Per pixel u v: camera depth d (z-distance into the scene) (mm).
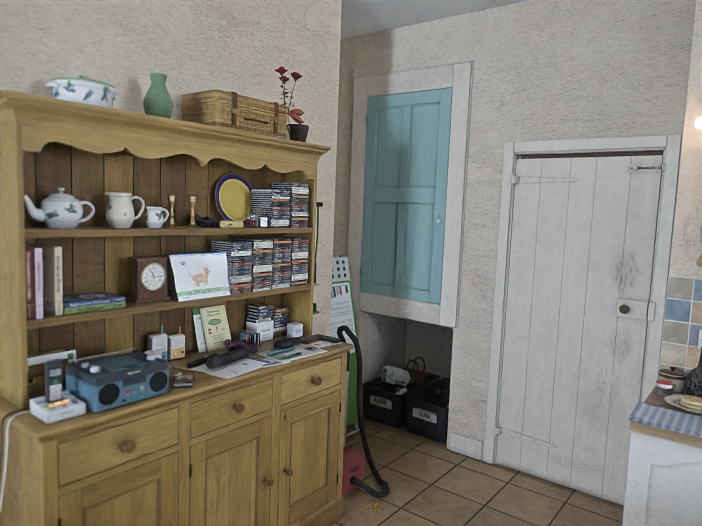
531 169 3331
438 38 3668
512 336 3465
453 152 3621
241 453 2301
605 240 3094
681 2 2806
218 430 2179
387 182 3975
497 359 3518
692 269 2426
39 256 1808
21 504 1763
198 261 2371
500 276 3474
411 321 4748
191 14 2471
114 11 2191
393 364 4665
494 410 3550
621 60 2992
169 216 2280
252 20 2753
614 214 3058
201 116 2344
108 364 1890
